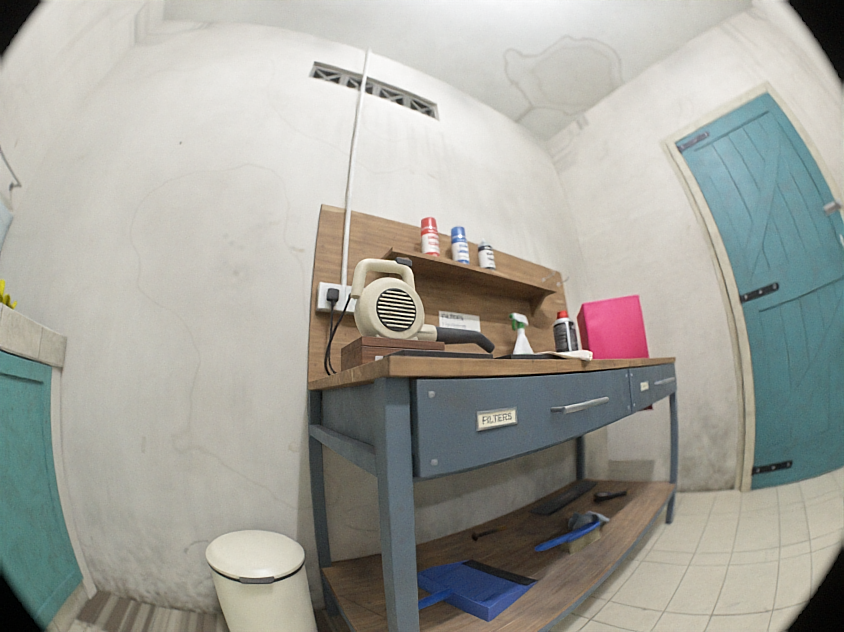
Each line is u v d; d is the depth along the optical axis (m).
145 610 0.317
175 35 0.826
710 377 1.105
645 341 0.994
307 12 1.137
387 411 0.360
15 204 0.315
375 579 0.649
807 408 0.454
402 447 0.356
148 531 0.487
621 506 0.886
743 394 0.884
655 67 1.231
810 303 0.507
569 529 0.831
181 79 0.841
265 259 0.920
